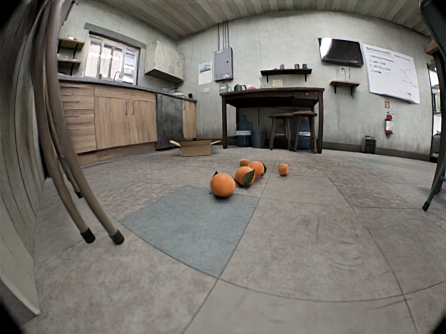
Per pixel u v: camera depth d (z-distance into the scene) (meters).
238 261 0.203
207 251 0.226
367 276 0.115
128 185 0.545
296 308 0.110
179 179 0.636
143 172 0.764
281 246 0.229
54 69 0.077
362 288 0.101
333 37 1.303
